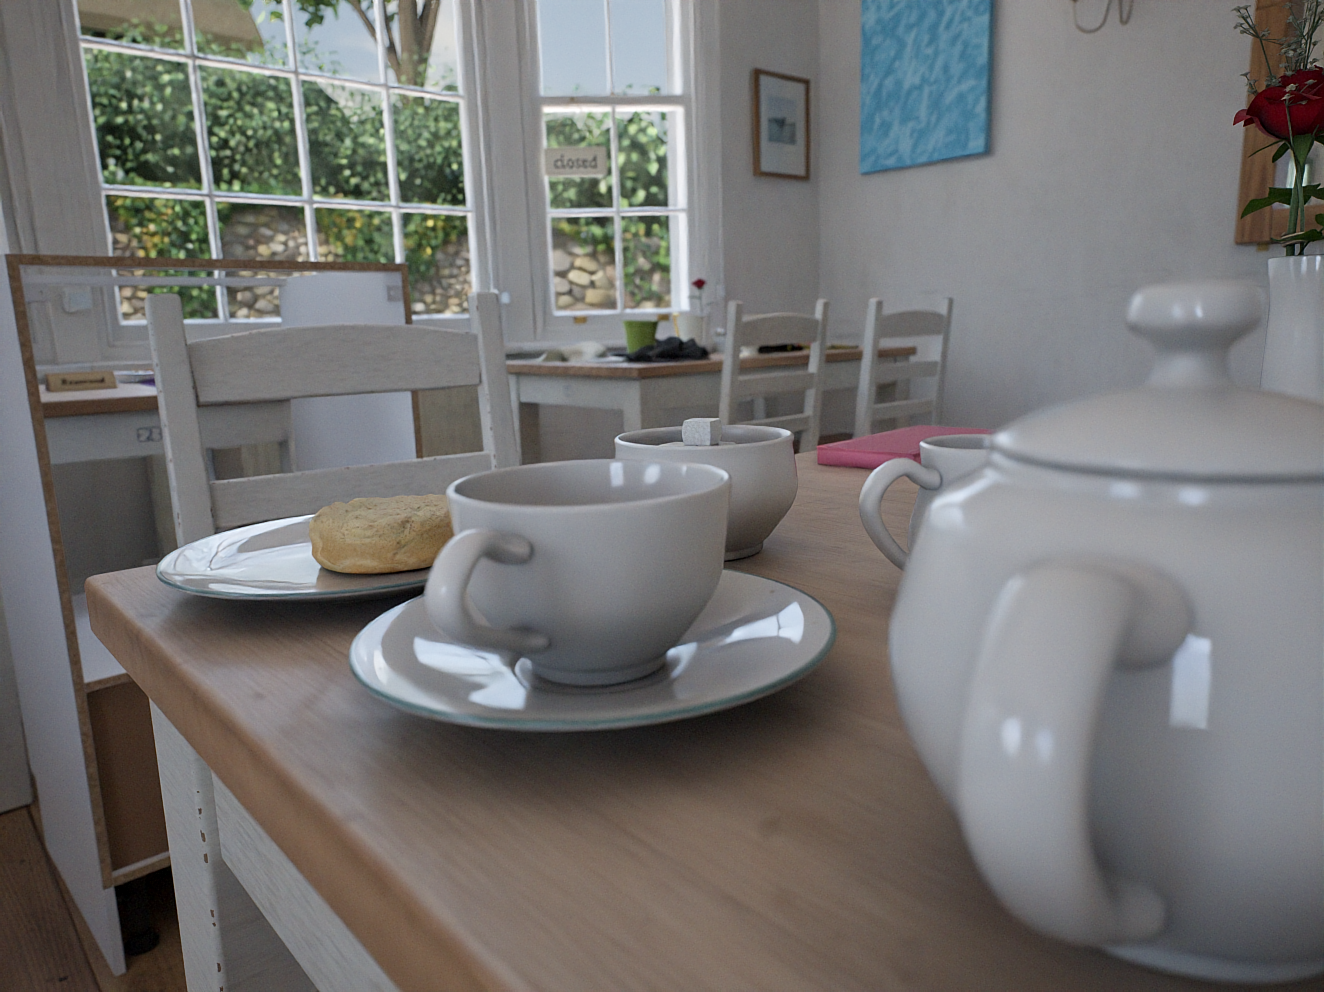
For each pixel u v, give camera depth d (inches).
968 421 138.40
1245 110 17.98
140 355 107.61
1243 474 5.56
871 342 103.71
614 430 143.68
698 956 6.57
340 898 8.69
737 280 143.42
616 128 137.13
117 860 50.76
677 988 6.26
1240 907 5.55
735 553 17.10
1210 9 107.84
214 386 37.23
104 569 107.27
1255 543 5.36
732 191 140.56
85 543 105.16
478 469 43.31
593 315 140.96
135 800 51.02
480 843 8.08
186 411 36.45
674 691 10.02
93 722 49.20
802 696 10.96
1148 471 5.78
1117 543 5.63
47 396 72.31
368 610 14.86
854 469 26.84
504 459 43.65
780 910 7.04
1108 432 6.16
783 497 16.79
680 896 7.25
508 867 7.71
